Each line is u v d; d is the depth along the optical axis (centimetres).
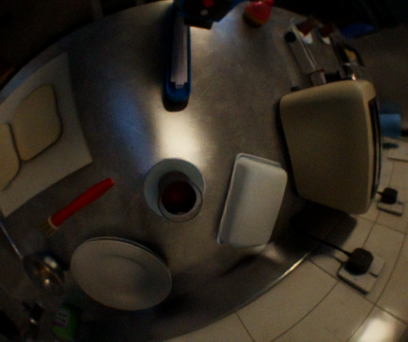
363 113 12.8
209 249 29.4
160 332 19.9
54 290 14.9
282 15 26.3
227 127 26.4
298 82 30.7
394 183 25.2
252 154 29.0
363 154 14.9
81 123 17.9
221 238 27.5
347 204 20.4
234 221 24.9
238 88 25.9
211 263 30.3
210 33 22.1
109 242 19.8
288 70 29.2
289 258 28.3
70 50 14.2
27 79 10.7
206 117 24.9
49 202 17.6
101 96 18.6
